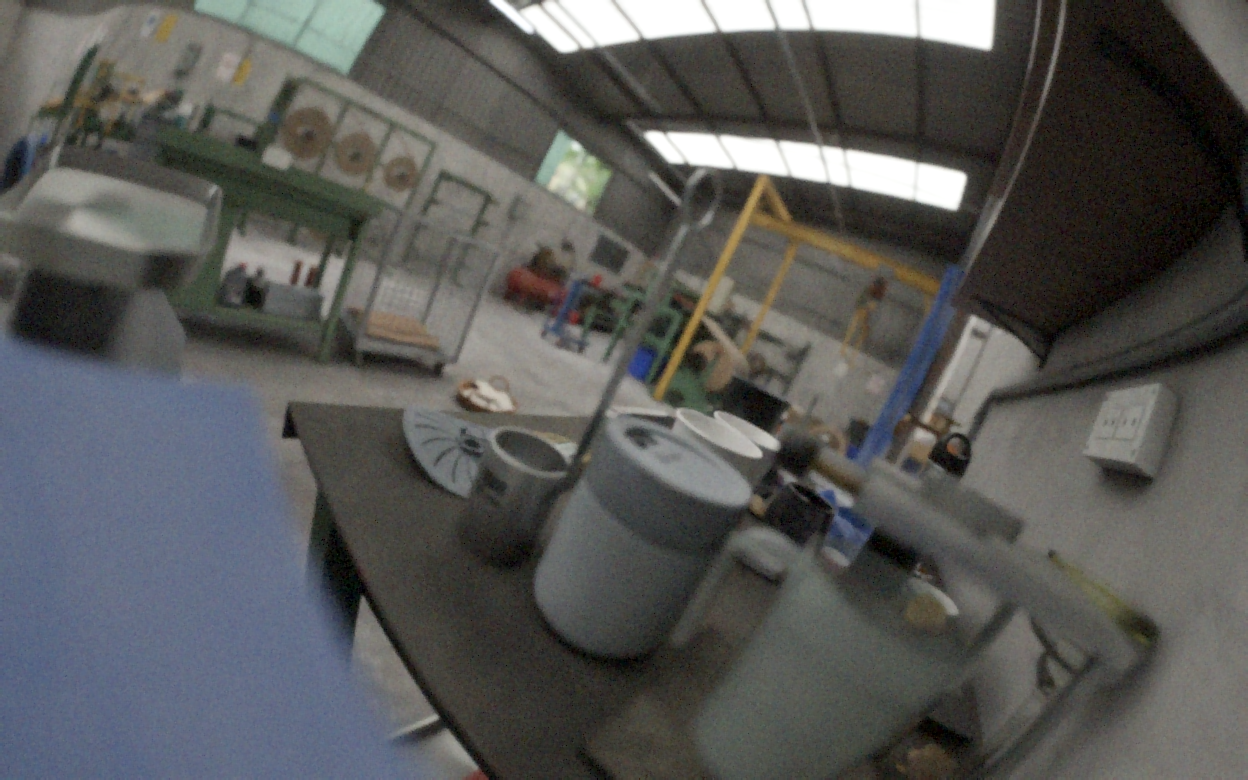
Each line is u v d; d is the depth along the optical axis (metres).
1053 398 0.508
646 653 0.232
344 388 1.914
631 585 0.196
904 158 4.829
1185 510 0.118
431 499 0.278
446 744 0.565
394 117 4.487
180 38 1.930
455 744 0.574
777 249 8.283
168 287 0.106
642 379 5.918
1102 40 0.116
